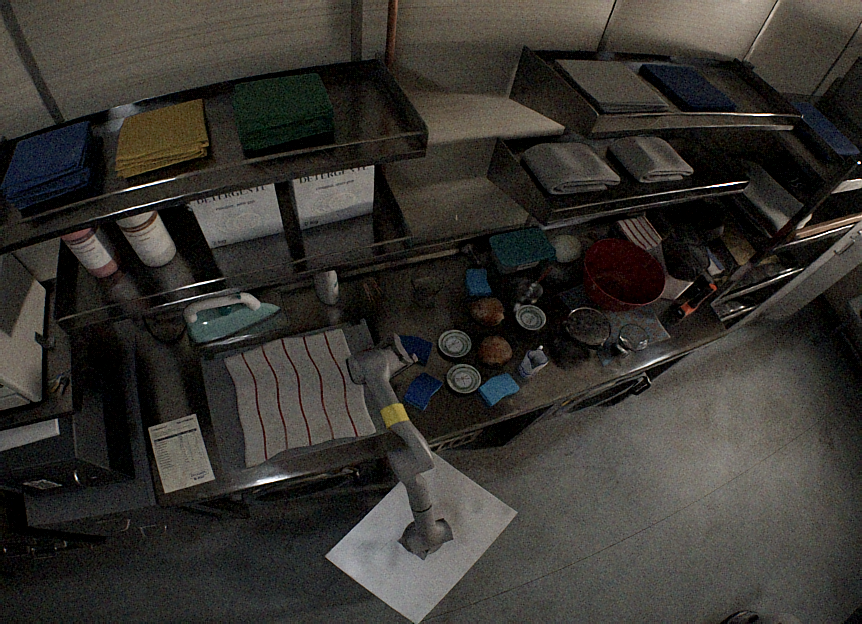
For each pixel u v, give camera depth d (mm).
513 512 1218
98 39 625
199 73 775
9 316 863
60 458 968
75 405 928
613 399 2324
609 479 2122
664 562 1900
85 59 646
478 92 1052
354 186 974
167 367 1300
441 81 991
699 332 1532
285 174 719
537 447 2191
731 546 1941
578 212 1143
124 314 883
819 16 1013
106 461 1132
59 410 924
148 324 1368
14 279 915
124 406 1397
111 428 1241
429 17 828
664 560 1905
